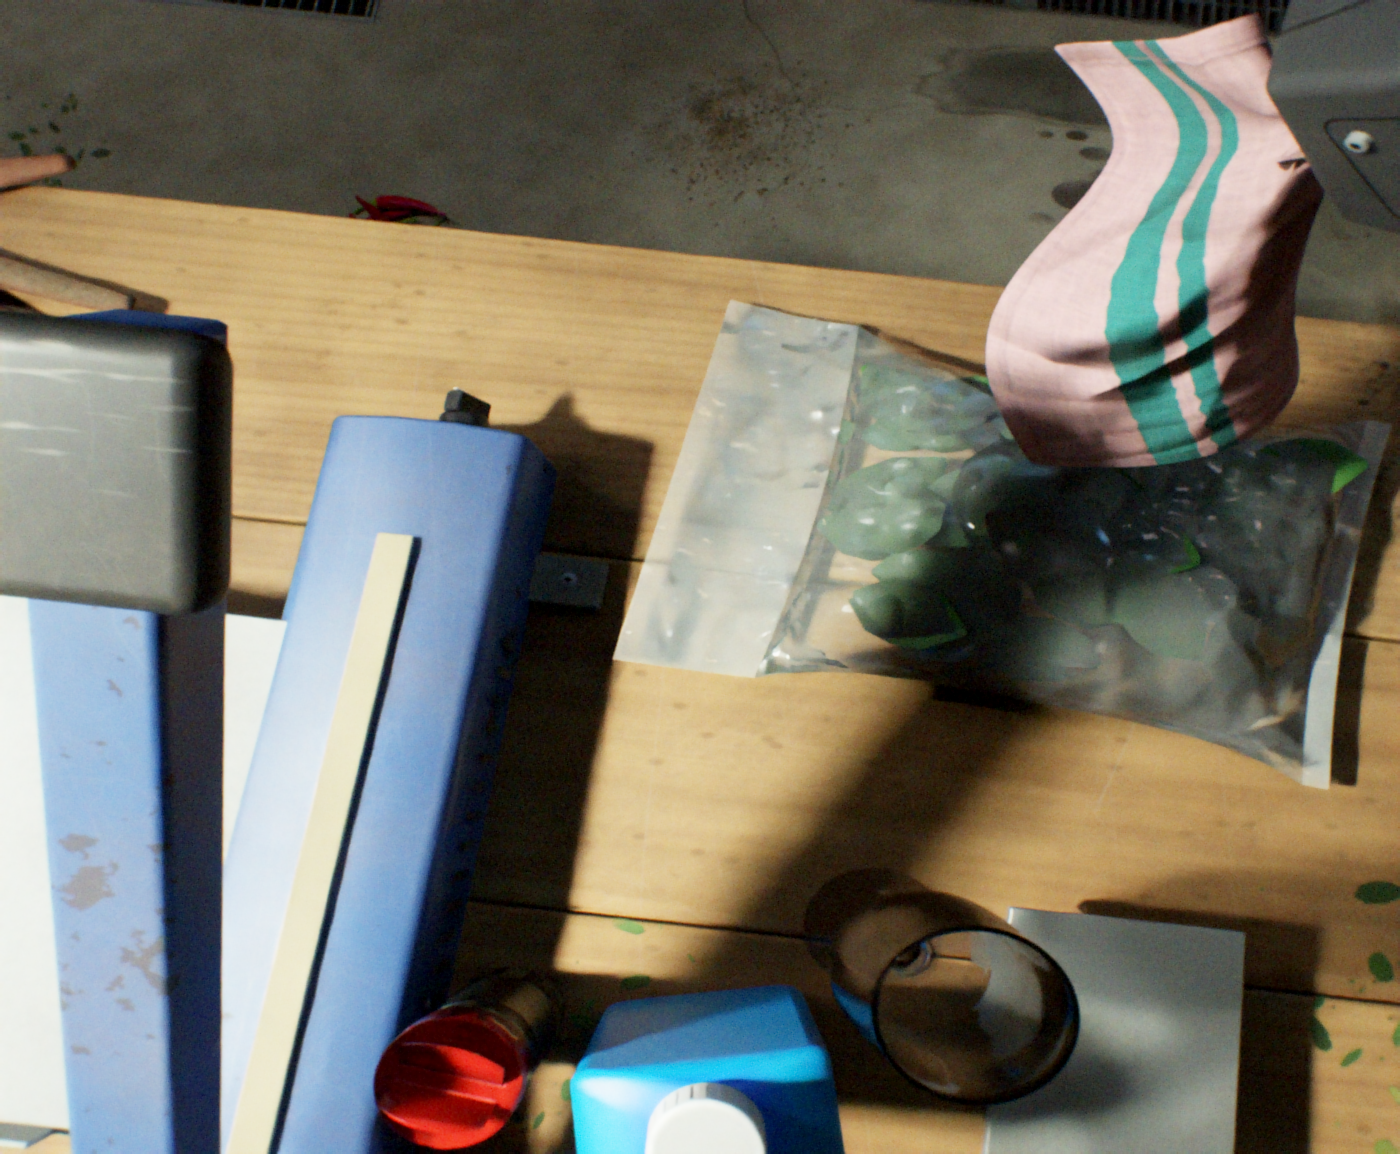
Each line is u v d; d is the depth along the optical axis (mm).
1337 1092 525
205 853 324
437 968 490
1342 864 549
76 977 317
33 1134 446
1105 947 500
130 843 301
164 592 263
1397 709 567
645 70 1648
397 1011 470
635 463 591
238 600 572
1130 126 381
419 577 504
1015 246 1591
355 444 522
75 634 280
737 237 1588
